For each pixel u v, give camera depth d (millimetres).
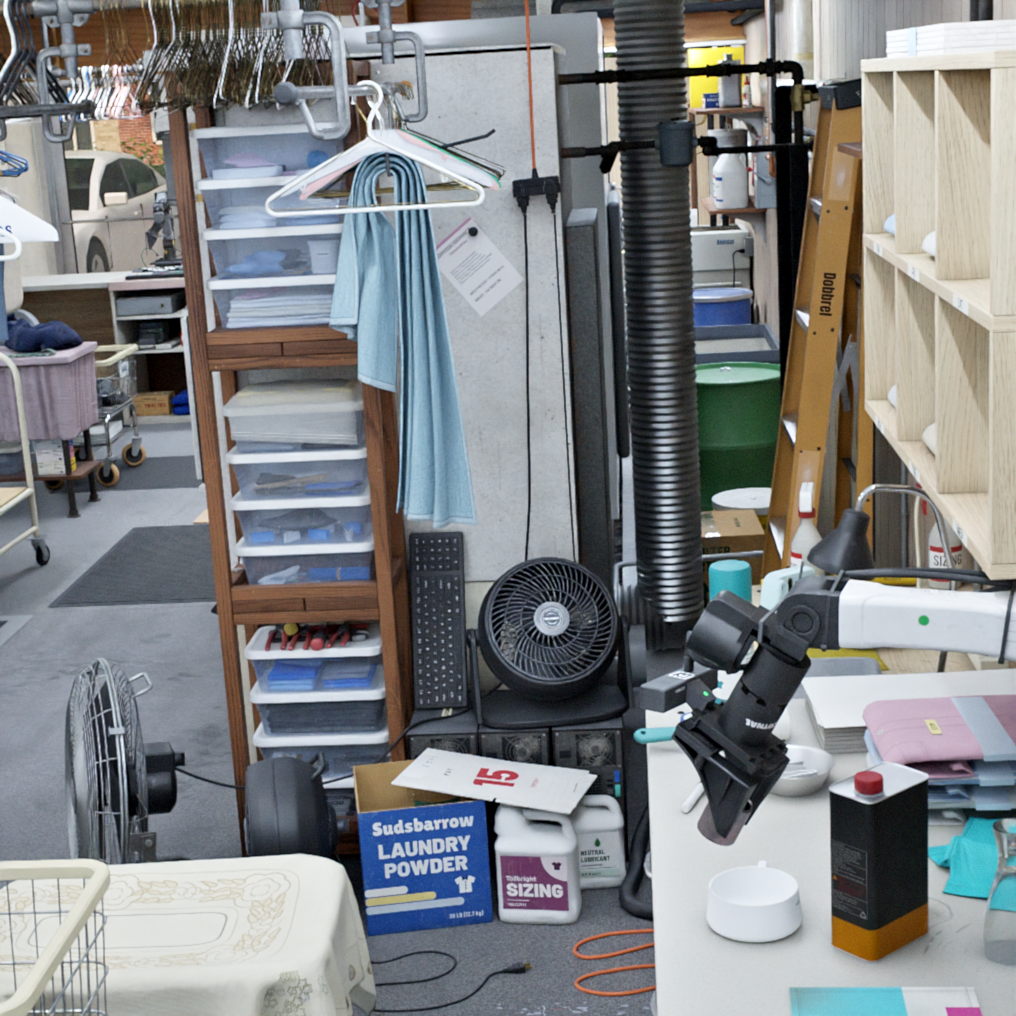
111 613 6574
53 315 10868
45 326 8128
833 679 2704
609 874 4091
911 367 2237
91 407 8337
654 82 4701
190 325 4003
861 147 3757
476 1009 3601
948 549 2847
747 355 7121
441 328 3648
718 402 6494
